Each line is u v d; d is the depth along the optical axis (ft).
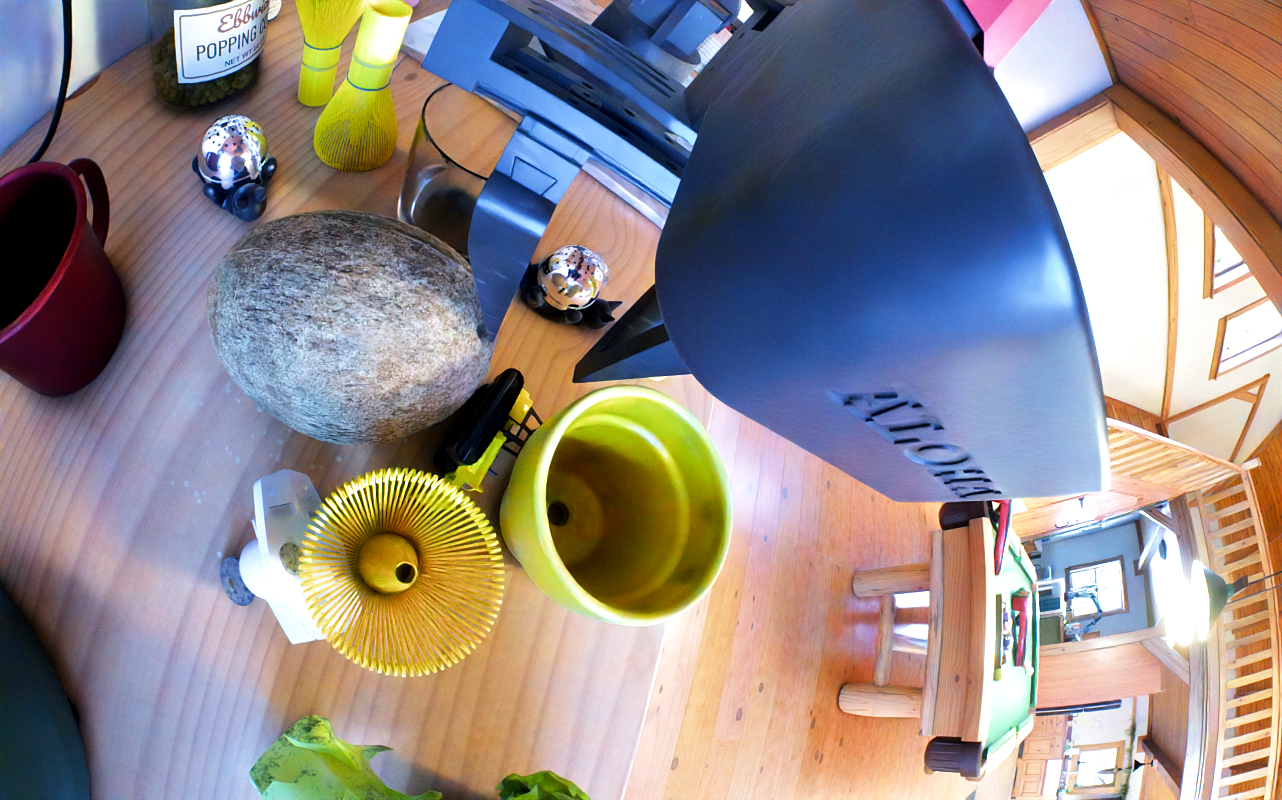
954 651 3.923
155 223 0.465
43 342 0.218
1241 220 1.799
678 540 0.702
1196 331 6.380
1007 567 5.516
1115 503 9.435
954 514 4.945
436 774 0.508
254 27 0.488
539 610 0.737
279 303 0.384
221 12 0.383
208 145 0.450
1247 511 7.878
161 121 0.473
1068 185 5.983
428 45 0.949
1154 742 7.357
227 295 0.380
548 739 0.644
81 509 0.297
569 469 0.837
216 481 0.473
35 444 0.252
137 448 0.392
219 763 0.304
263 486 0.436
